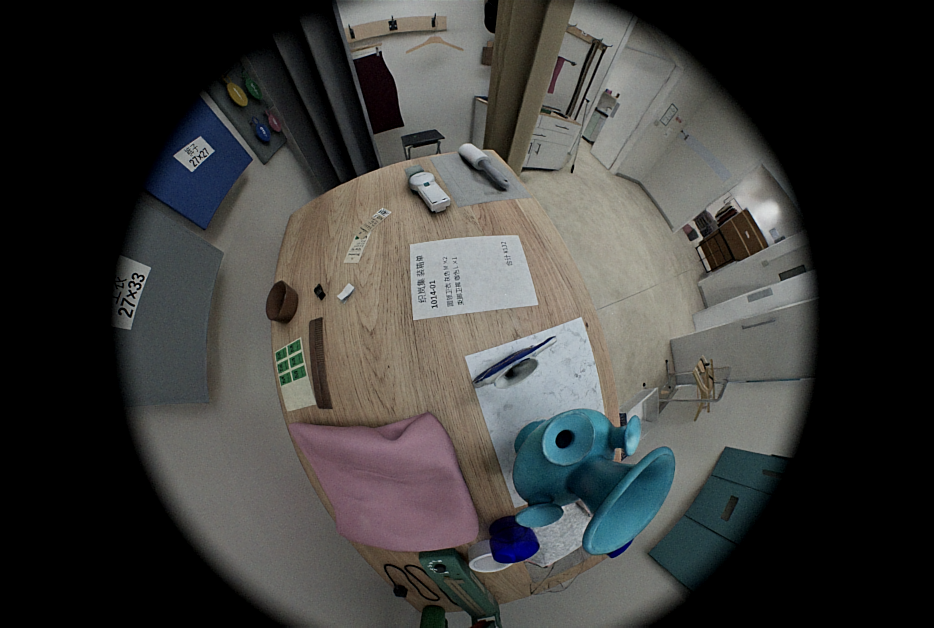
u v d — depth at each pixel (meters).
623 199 1.682
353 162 0.499
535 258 0.369
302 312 0.326
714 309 0.930
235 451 0.100
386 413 0.297
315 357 0.305
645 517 0.051
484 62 0.429
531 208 0.402
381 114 0.766
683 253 1.644
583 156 1.890
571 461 0.128
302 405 0.283
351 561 0.146
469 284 0.350
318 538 0.135
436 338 0.328
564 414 0.152
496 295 0.348
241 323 0.208
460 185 0.409
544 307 0.348
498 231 0.379
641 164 1.456
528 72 0.278
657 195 1.683
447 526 0.197
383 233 0.370
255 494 0.088
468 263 0.359
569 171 1.676
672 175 1.132
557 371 0.323
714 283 1.143
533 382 0.318
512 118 0.589
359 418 0.291
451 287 0.348
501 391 0.313
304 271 0.347
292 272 0.346
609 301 1.284
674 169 1.026
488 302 0.345
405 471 0.228
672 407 0.918
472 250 0.366
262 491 0.106
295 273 0.346
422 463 0.229
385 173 0.423
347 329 0.324
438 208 0.370
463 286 0.349
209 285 0.105
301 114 0.190
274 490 0.132
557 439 0.267
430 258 0.359
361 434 0.218
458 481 0.236
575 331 0.340
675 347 1.160
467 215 0.386
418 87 0.629
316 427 0.231
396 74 0.453
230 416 0.121
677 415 0.775
